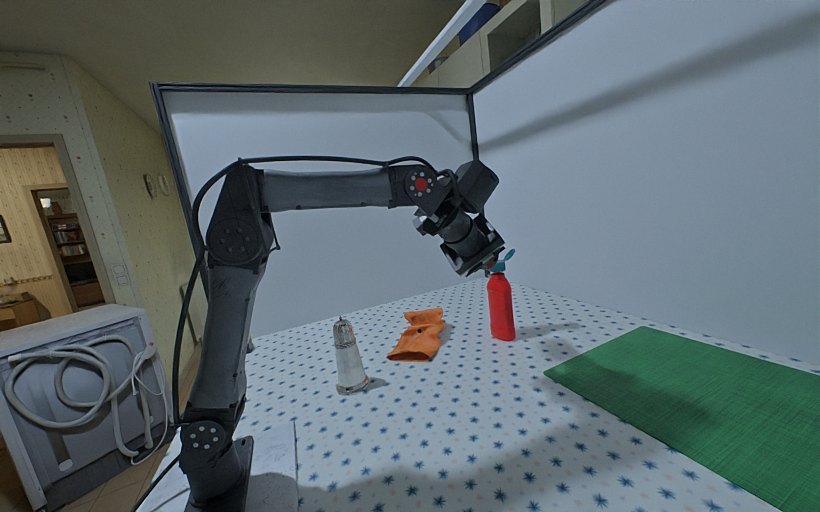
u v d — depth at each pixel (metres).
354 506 0.404
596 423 0.485
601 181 0.845
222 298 0.389
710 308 0.674
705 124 0.623
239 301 0.395
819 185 0.506
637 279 0.807
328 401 0.640
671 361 0.611
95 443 1.627
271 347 0.960
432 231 0.460
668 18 0.644
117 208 2.209
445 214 0.461
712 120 0.612
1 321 3.315
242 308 0.401
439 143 1.263
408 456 0.472
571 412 0.515
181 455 0.389
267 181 0.383
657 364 0.607
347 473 0.456
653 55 0.681
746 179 0.584
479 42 1.646
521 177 1.118
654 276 0.767
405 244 1.250
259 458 0.496
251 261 0.391
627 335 0.732
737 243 0.613
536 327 0.844
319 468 0.472
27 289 3.387
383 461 0.469
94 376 1.629
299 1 1.801
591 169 0.865
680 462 0.402
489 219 1.342
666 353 0.639
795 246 0.543
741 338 0.636
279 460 0.486
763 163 0.560
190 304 3.220
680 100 0.652
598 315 0.865
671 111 0.670
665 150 0.695
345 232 1.147
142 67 2.257
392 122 1.175
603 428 0.473
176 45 2.053
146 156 3.079
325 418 0.587
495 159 1.230
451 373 0.679
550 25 1.273
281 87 1.000
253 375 0.796
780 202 0.550
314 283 1.122
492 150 1.236
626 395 0.534
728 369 0.564
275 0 1.765
